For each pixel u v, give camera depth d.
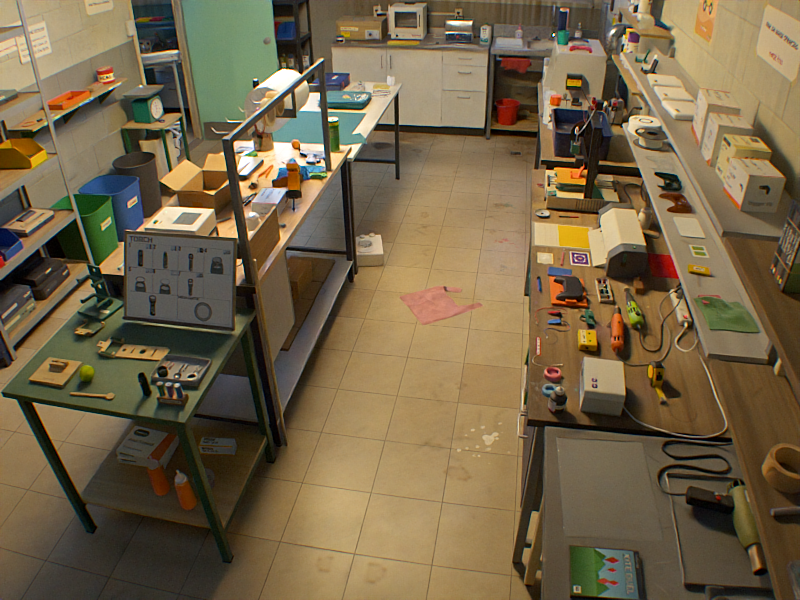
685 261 1.959
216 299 2.140
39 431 2.030
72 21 3.932
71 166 4.155
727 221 1.416
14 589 2.142
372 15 6.027
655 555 1.419
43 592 2.142
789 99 1.579
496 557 2.306
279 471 2.662
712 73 2.274
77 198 4.096
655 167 2.608
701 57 2.423
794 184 1.539
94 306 2.280
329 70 6.428
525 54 5.432
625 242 2.410
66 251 4.009
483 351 3.326
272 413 2.654
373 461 2.709
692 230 2.126
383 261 4.098
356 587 2.208
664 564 1.397
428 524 2.436
